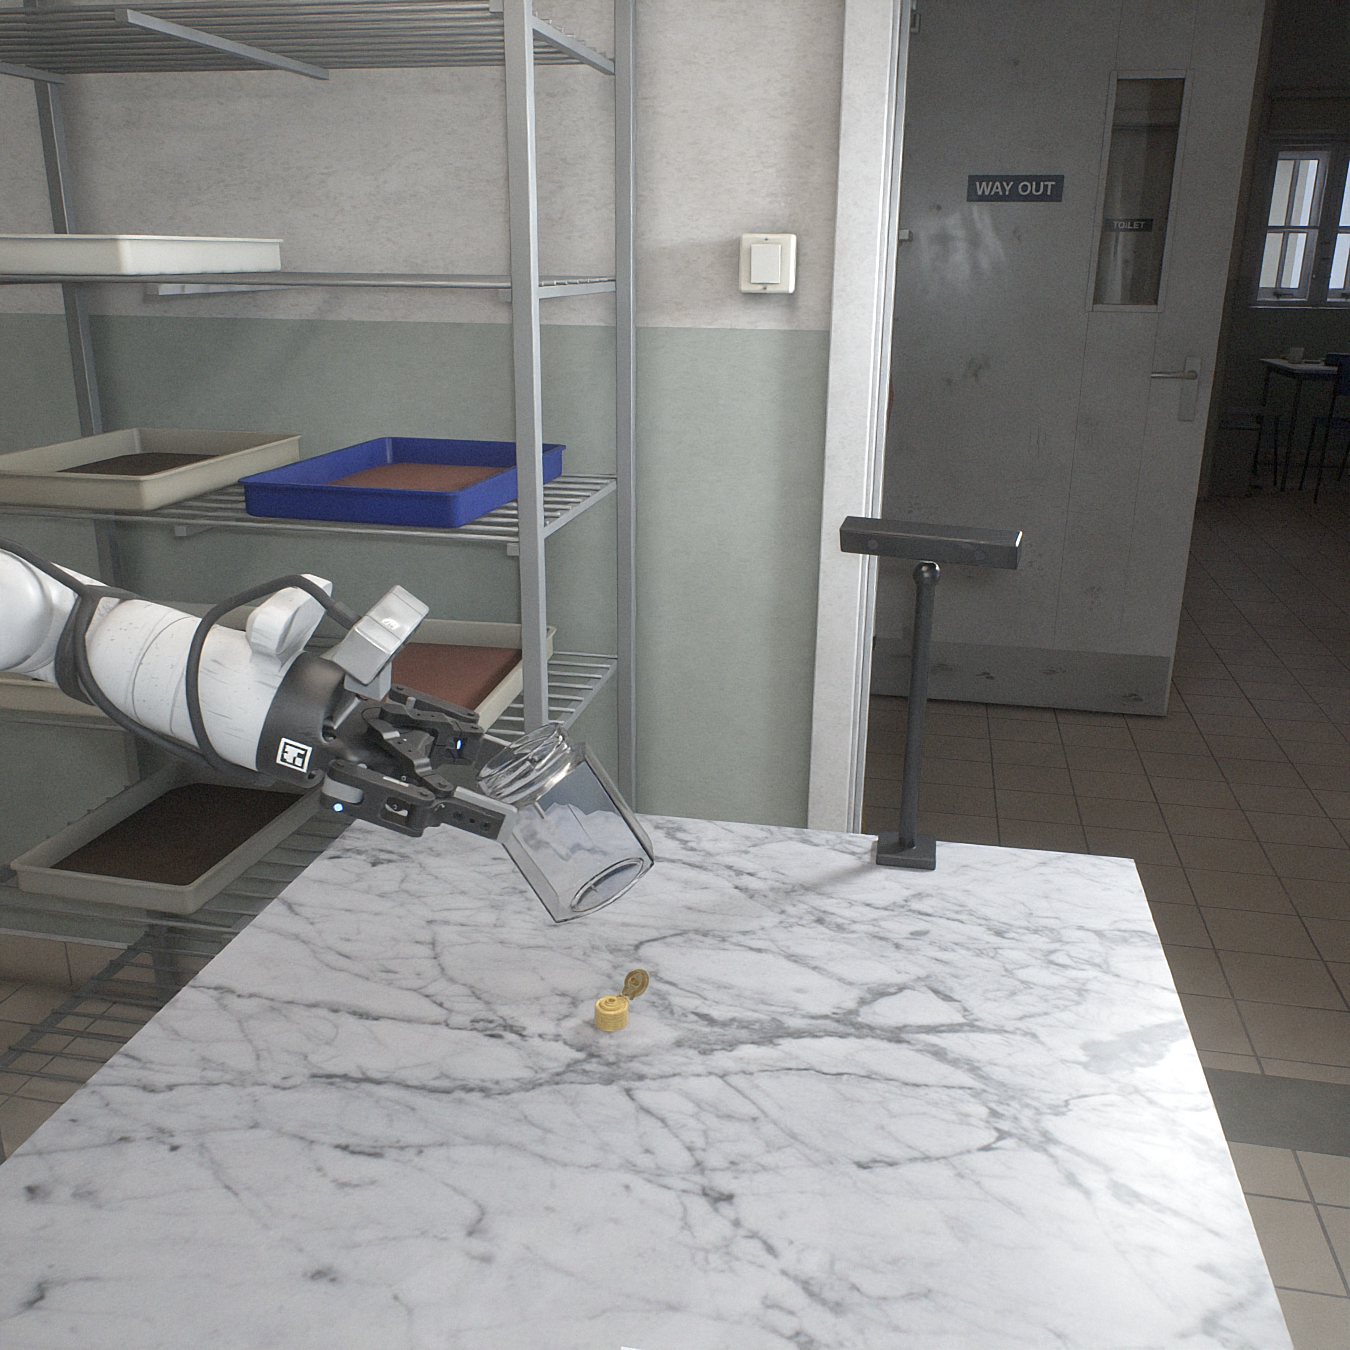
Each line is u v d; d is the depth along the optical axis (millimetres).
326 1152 870
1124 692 3908
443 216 1847
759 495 1879
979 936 1156
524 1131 893
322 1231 800
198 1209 817
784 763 2002
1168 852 3029
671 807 2065
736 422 1853
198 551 2095
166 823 1990
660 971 1094
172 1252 782
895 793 3347
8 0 1878
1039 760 3576
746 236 1732
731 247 1780
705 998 1055
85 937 2393
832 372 1781
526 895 1221
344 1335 723
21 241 1486
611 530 1942
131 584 2139
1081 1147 883
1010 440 3751
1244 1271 776
